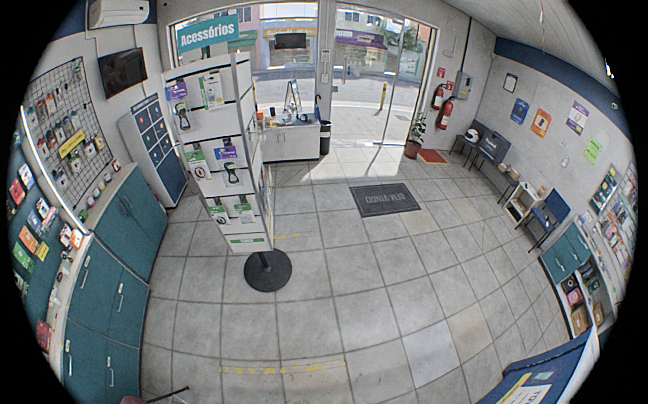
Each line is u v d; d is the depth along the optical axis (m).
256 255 1.583
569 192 1.078
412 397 0.776
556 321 0.767
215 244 1.652
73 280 0.362
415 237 1.816
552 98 1.045
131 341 0.685
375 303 1.347
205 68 0.410
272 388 0.854
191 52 1.628
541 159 1.549
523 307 1.085
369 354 1.059
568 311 0.698
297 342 1.119
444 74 2.233
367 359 1.032
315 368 0.987
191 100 0.465
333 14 1.602
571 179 1.024
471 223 1.965
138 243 1.156
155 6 0.862
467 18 1.459
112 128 0.974
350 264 1.598
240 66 0.485
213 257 1.551
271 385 0.869
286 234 1.796
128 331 0.702
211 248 1.615
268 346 1.077
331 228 1.872
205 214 1.908
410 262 1.610
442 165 2.898
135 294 0.930
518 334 0.899
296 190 2.246
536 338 0.769
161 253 1.489
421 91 2.618
